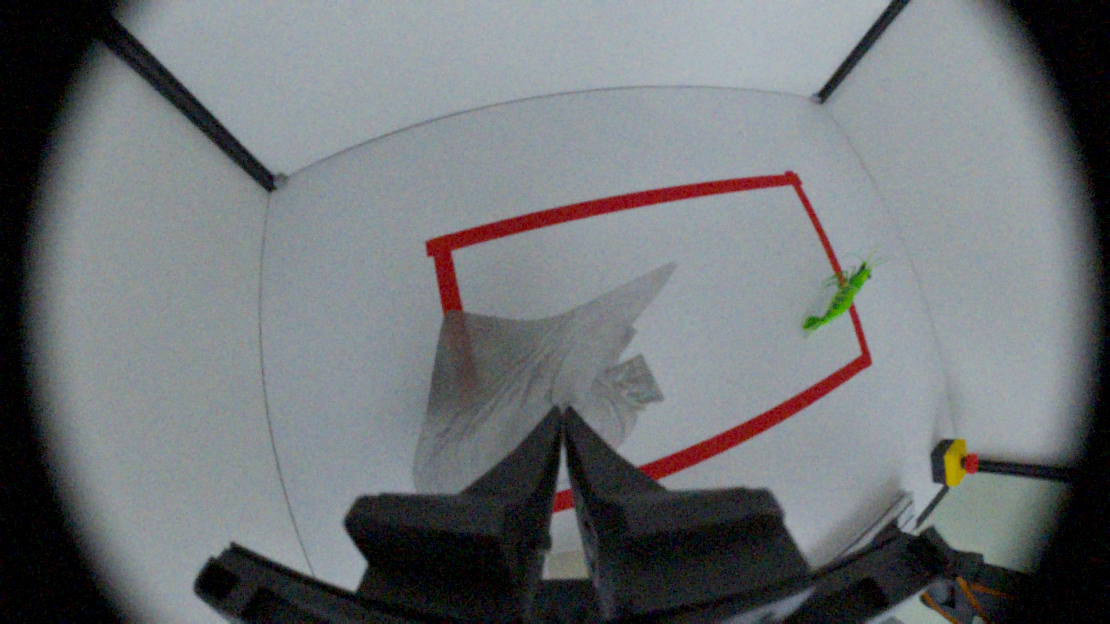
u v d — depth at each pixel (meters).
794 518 0.316
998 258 0.250
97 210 0.107
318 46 0.240
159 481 0.128
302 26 0.206
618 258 0.390
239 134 0.280
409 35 0.284
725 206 0.422
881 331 0.393
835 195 0.456
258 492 0.243
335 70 0.282
